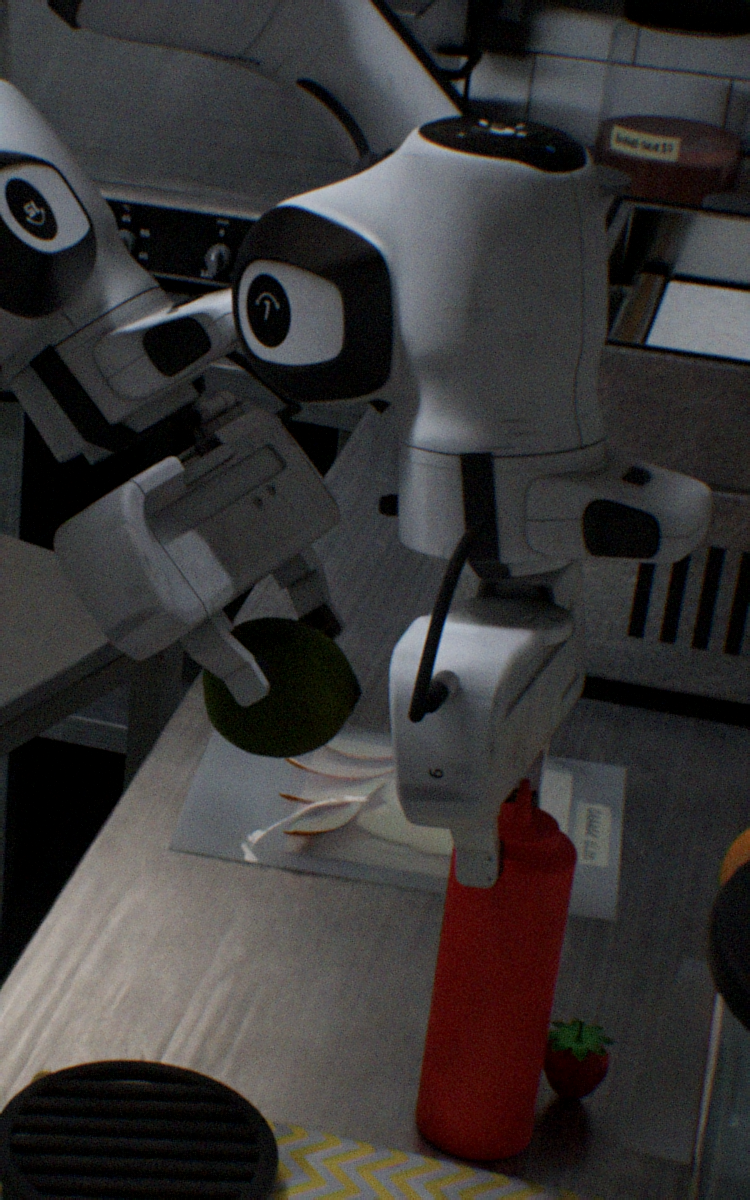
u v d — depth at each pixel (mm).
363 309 1055
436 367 1041
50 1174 1122
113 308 1190
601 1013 1294
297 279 1074
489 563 1050
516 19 2562
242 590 1197
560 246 1016
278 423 1295
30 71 2275
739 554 1542
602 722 1586
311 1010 1280
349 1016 1277
